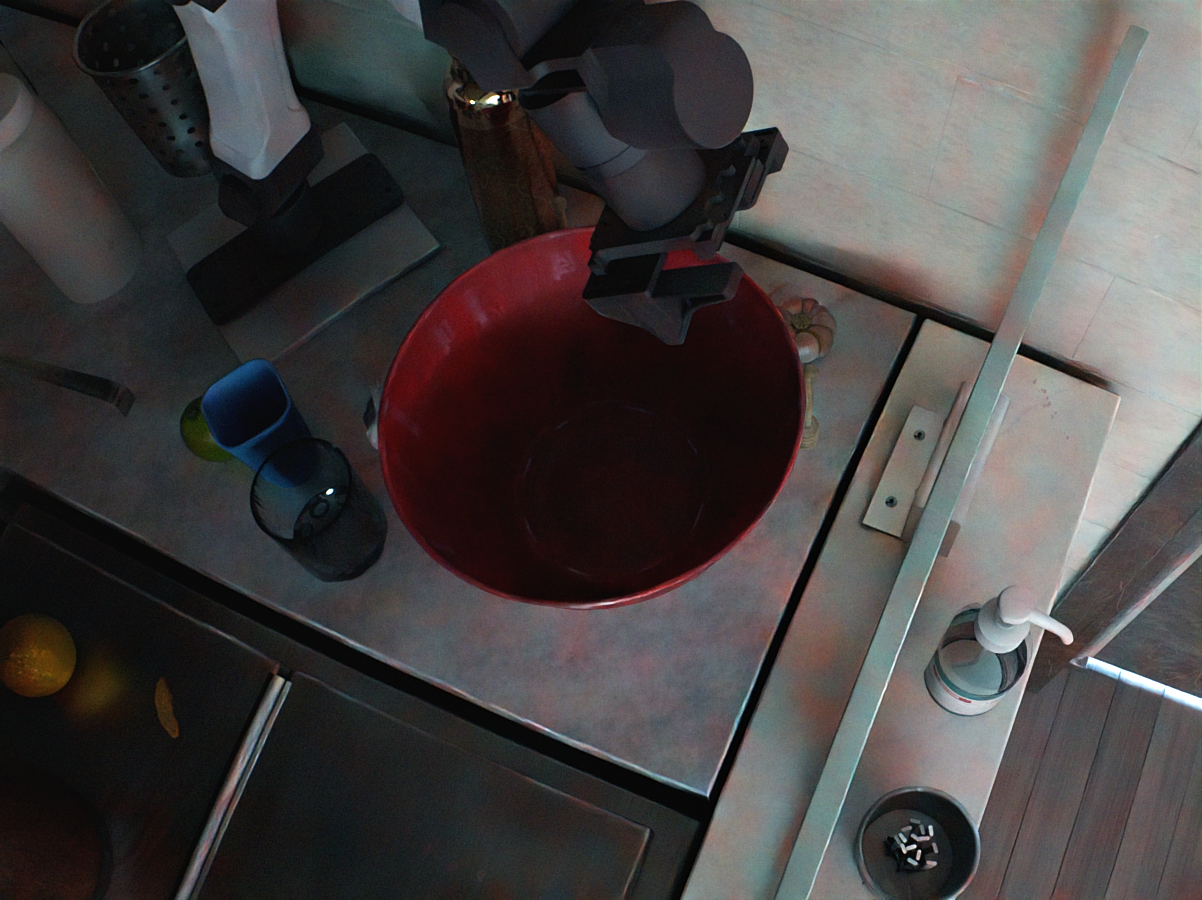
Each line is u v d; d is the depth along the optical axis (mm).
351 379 761
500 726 848
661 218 554
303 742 679
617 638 755
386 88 823
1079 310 872
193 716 659
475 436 728
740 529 729
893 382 1002
